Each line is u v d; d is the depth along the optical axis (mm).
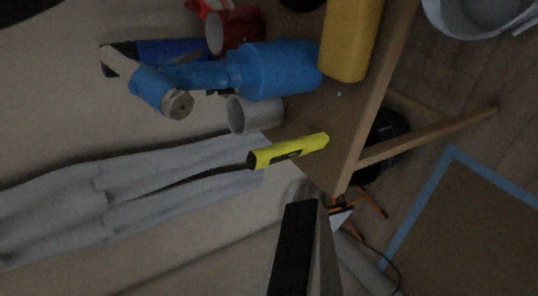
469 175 1075
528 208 948
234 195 1252
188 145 988
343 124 490
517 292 1036
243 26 566
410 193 1293
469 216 1105
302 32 517
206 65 423
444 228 1199
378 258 1525
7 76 664
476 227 1092
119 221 950
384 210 1426
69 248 900
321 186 569
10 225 778
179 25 818
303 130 573
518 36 875
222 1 655
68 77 733
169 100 346
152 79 361
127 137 912
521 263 1002
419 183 1248
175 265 1397
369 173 1279
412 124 1215
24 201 754
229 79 424
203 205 1133
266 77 434
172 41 693
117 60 396
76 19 676
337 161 520
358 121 464
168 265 1368
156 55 666
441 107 1105
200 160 1020
